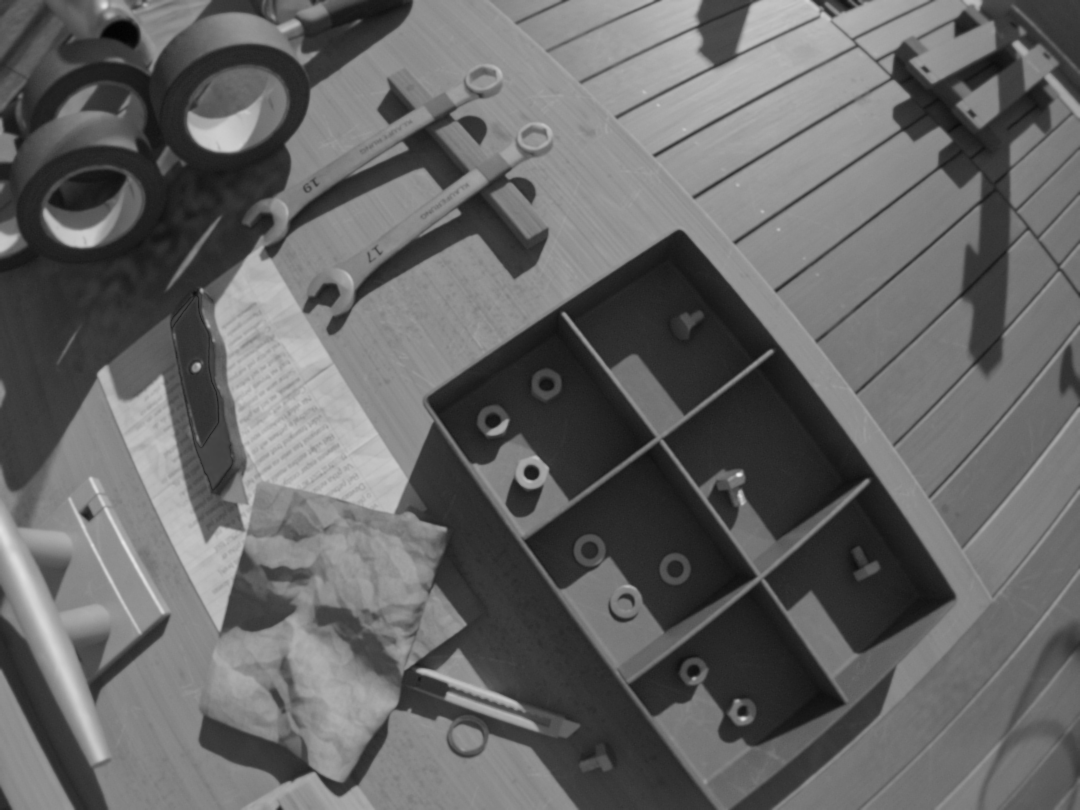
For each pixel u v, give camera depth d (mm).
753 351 374
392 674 331
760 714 333
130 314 407
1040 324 1224
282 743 322
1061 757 992
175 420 387
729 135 1346
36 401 395
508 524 323
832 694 311
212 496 374
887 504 327
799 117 1359
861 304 1379
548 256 406
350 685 332
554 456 372
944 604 310
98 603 350
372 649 335
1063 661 1043
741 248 1276
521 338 354
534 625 354
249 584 339
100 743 269
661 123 1355
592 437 374
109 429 388
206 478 358
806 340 389
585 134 429
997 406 1182
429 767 335
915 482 365
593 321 391
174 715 343
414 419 383
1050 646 1053
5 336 409
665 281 396
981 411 1180
